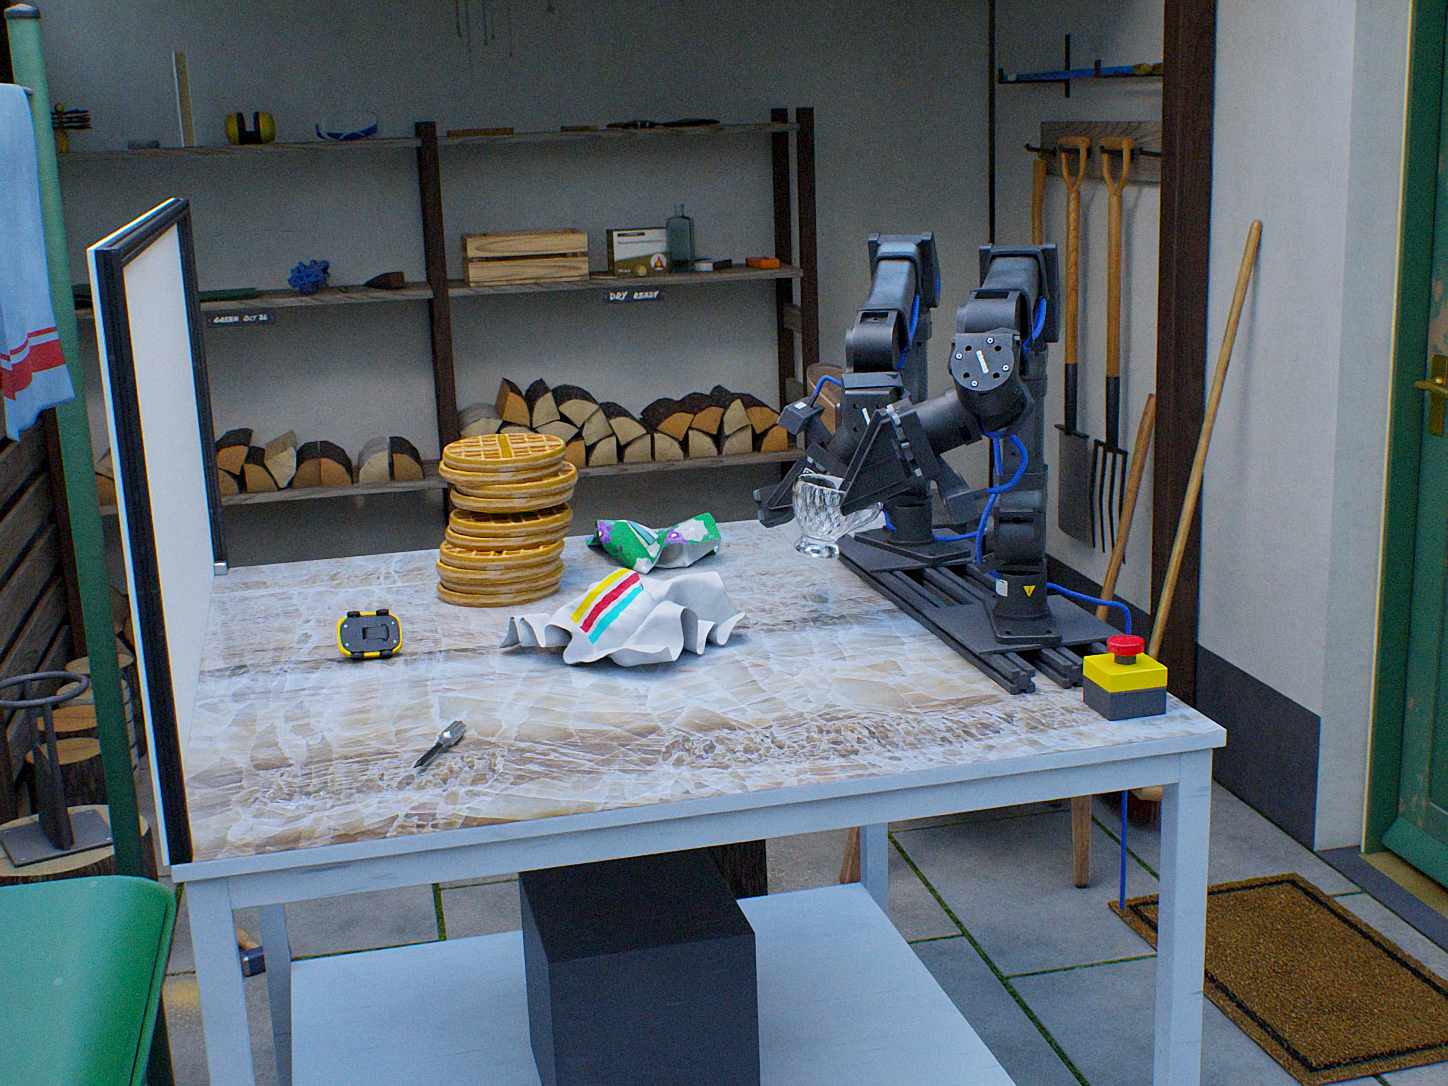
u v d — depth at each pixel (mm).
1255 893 3442
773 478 5219
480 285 4608
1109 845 3720
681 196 4963
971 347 1670
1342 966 3147
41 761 3276
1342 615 3533
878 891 3026
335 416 4898
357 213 4783
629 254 4756
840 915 2932
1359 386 3420
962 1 5006
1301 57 3430
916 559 2429
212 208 4698
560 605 2405
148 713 1560
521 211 4877
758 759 1806
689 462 4813
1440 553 3386
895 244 2309
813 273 4761
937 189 5120
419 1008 2674
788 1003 2649
